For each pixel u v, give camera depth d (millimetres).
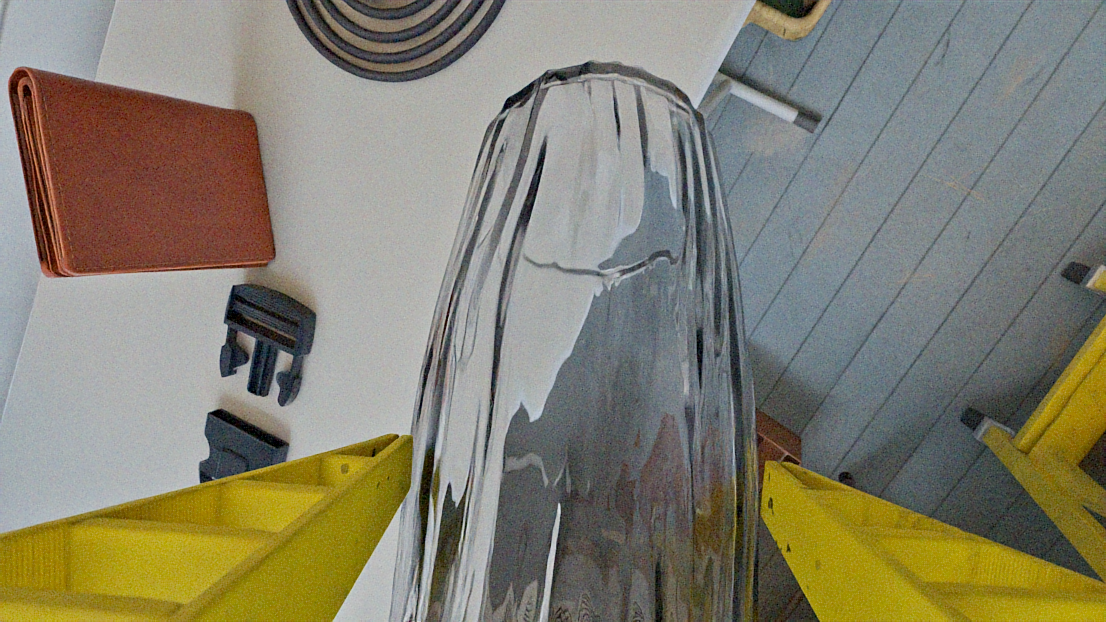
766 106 1116
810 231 1135
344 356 401
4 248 520
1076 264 970
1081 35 974
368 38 363
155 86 427
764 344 1185
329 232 394
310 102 387
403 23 360
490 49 344
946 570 76
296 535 65
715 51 308
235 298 414
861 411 1142
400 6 359
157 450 467
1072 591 63
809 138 1118
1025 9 994
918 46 1047
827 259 1131
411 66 362
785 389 1181
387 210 378
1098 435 843
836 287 1132
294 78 389
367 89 373
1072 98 987
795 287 1155
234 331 421
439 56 355
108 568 64
